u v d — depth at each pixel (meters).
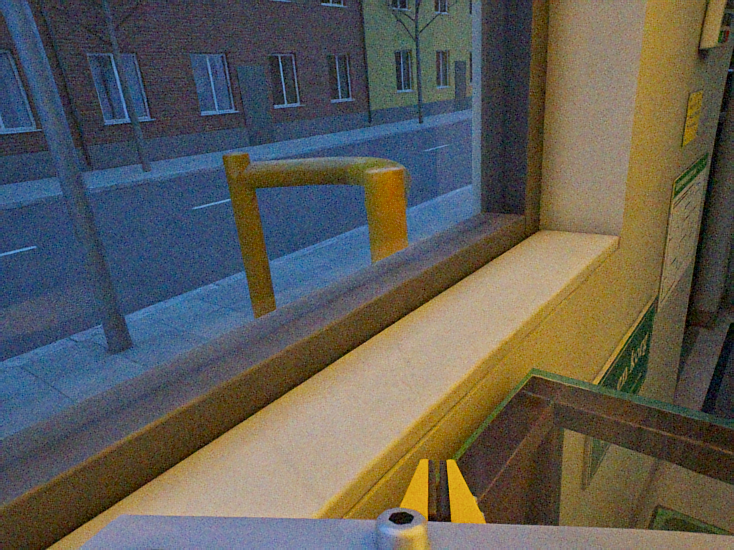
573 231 0.836
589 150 0.781
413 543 0.057
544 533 0.060
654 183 0.916
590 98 0.757
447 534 0.061
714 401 1.957
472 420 0.472
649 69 0.753
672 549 0.057
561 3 0.741
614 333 0.870
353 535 0.061
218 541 0.061
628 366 0.970
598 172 0.783
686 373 2.155
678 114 0.976
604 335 0.817
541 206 0.855
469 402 0.460
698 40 0.988
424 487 0.128
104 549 0.061
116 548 0.061
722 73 1.297
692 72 1.005
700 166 1.278
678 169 1.077
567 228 0.840
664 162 0.953
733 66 2.085
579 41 0.742
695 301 2.494
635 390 1.072
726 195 2.280
